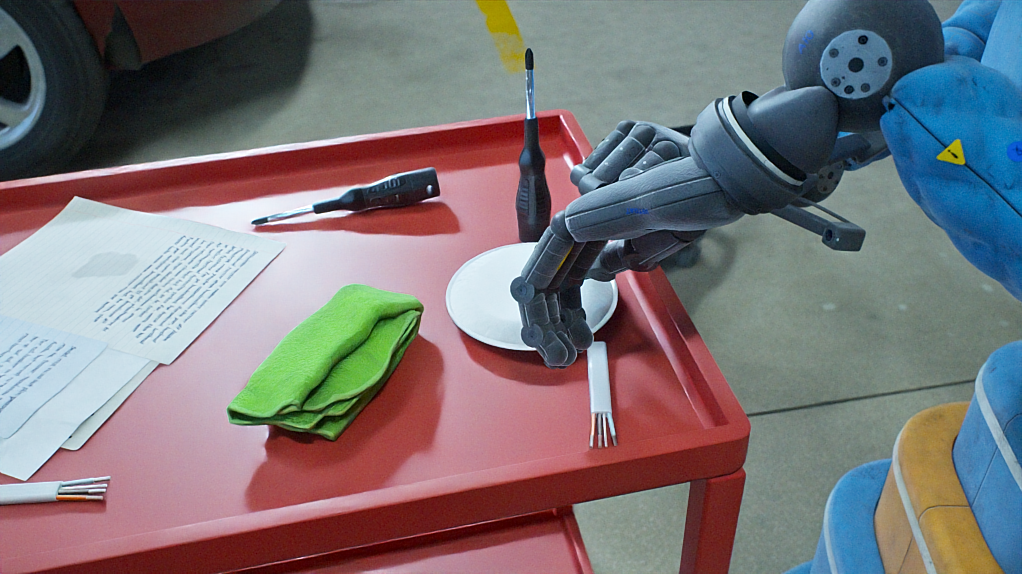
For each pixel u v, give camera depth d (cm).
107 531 49.7
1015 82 58.5
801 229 209.4
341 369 54.9
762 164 43.7
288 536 47.6
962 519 74.6
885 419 161.5
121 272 68.9
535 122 63.9
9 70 225.5
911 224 209.2
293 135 255.8
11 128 228.7
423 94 273.5
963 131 39.3
